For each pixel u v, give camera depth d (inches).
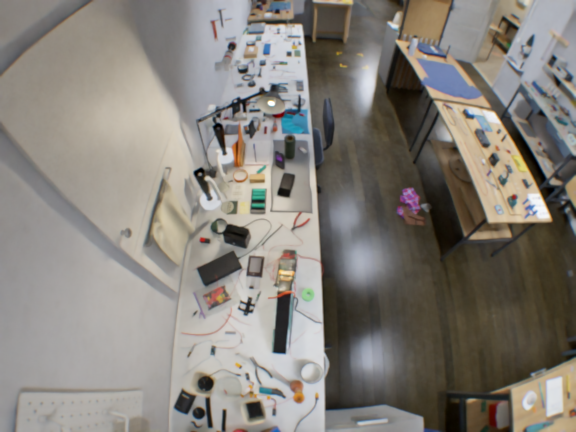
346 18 145.09
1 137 12.88
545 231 87.35
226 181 63.84
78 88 20.34
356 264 83.49
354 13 198.46
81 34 18.77
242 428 37.30
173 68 44.37
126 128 30.40
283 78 86.56
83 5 18.40
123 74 27.88
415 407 59.91
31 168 16.46
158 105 38.77
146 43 33.28
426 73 90.55
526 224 89.44
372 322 73.96
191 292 50.19
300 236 56.38
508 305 73.08
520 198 60.29
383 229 89.68
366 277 81.21
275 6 128.72
